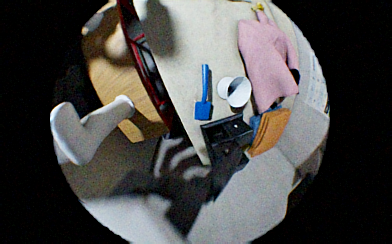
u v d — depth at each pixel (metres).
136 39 0.569
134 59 0.230
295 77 0.126
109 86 0.240
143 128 0.373
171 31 0.157
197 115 0.279
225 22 0.140
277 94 0.177
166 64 0.213
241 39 0.145
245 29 0.115
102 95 0.252
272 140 0.293
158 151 0.878
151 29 0.143
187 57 0.207
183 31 0.161
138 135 0.396
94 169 0.174
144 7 0.084
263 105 0.207
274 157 0.351
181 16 0.129
